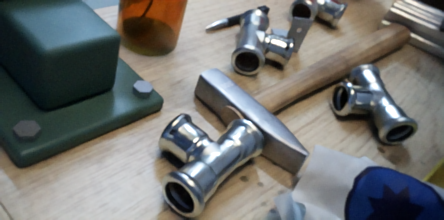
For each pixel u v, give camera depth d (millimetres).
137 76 330
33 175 256
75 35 265
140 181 272
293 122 356
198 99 347
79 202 250
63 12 280
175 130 276
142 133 303
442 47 510
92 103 296
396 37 481
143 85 315
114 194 260
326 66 396
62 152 274
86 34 269
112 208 253
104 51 277
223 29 440
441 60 512
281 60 401
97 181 264
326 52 459
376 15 565
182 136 275
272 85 359
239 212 274
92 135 283
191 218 261
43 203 245
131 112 300
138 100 310
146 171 279
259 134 291
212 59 395
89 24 278
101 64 283
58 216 241
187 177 244
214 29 436
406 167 350
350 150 348
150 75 354
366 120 385
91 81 287
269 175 304
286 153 303
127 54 367
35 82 266
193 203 262
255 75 393
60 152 273
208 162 263
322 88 406
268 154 312
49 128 270
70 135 271
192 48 399
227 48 415
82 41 264
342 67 406
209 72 339
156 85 346
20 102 280
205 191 250
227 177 293
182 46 398
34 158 258
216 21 449
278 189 297
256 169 305
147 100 312
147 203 261
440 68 496
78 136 274
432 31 505
